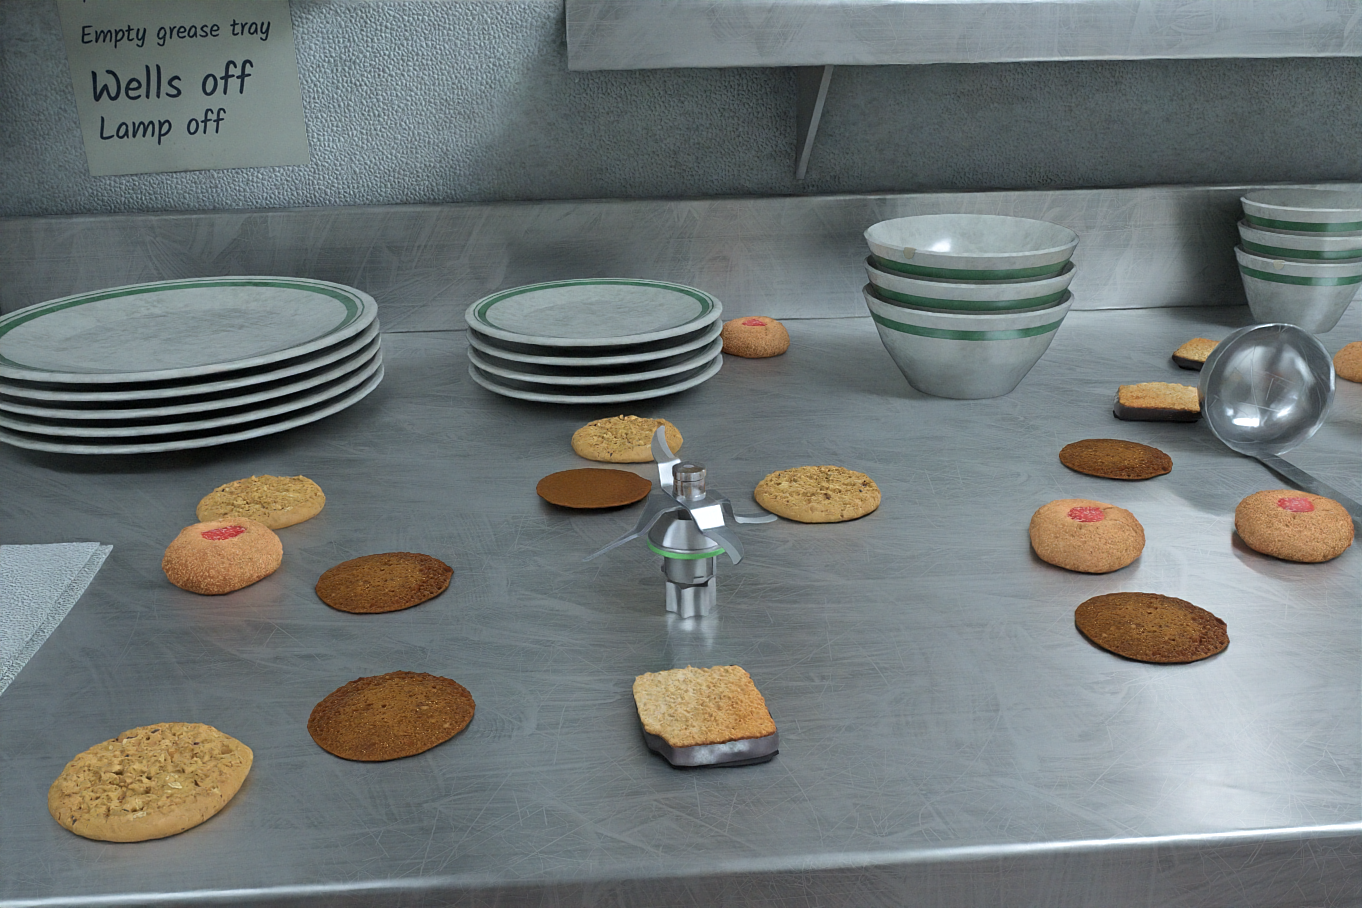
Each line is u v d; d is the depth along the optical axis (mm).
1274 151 1076
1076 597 598
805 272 1057
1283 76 1055
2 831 446
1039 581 614
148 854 433
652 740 480
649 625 580
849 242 1051
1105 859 434
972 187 1069
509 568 637
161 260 1018
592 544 662
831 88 1034
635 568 635
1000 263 806
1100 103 1052
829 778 469
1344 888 445
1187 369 925
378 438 817
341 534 678
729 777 470
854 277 1062
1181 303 1089
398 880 420
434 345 1016
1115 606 576
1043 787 461
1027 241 906
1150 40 891
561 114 1026
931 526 676
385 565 629
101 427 749
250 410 781
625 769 476
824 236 1048
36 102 996
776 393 889
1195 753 479
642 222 1034
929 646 558
